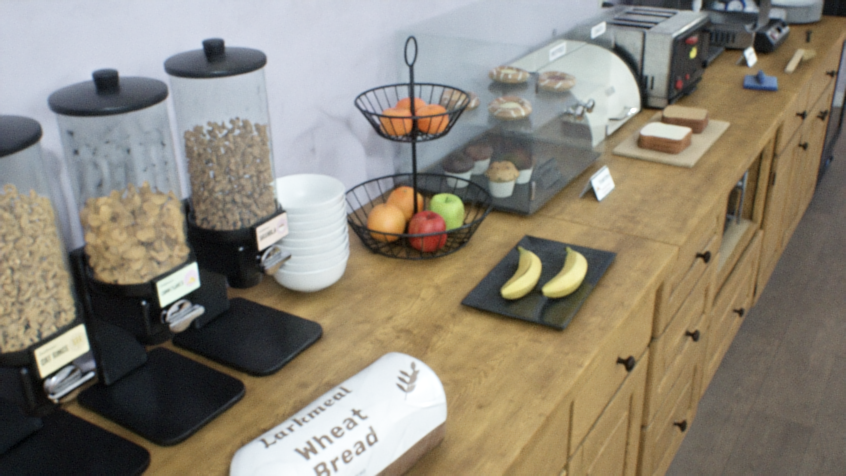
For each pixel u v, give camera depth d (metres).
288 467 0.942
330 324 1.438
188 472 1.115
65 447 1.147
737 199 2.798
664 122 2.247
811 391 2.733
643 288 1.525
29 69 1.137
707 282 2.150
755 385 2.768
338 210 1.468
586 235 1.724
